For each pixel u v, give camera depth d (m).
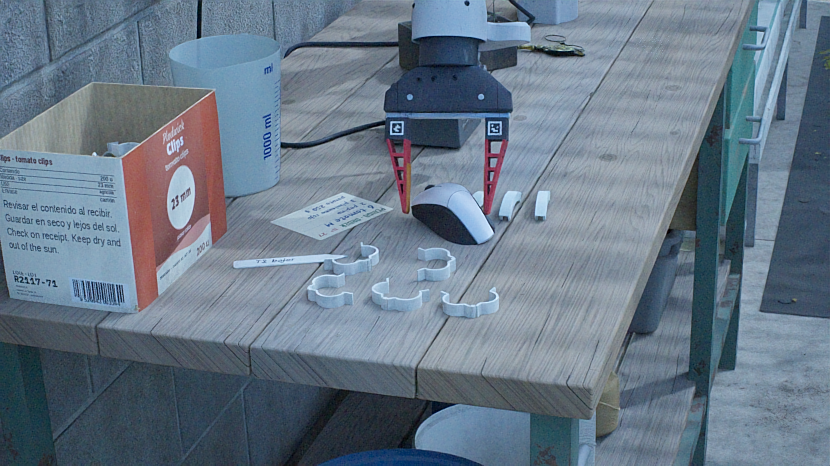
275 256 1.455
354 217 1.537
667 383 2.439
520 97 1.885
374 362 1.250
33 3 1.508
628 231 1.482
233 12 1.988
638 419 2.336
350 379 1.263
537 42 2.114
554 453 1.256
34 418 1.435
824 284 3.307
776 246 3.510
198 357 1.304
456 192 1.472
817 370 2.947
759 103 3.563
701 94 1.877
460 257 1.438
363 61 2.054
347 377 1.264
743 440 2.716
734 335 2.936
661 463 2.213
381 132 1.779
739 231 2.850
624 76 1.955
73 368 1.662
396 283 1.389
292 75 2.006
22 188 1.330
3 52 1.464
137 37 1.745
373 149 1.725
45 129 1.420
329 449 2.288
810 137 4.203
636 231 1.481
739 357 3.014
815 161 4.024
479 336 1.284
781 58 3.786
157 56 1.790
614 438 2.286
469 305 1.341
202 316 1.338
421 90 1.487
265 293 1.378
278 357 1.278
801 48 5.044
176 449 1.938
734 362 2.959
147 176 1.334
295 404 2.344
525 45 2.074
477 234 1.462
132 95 1.490
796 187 3.852
